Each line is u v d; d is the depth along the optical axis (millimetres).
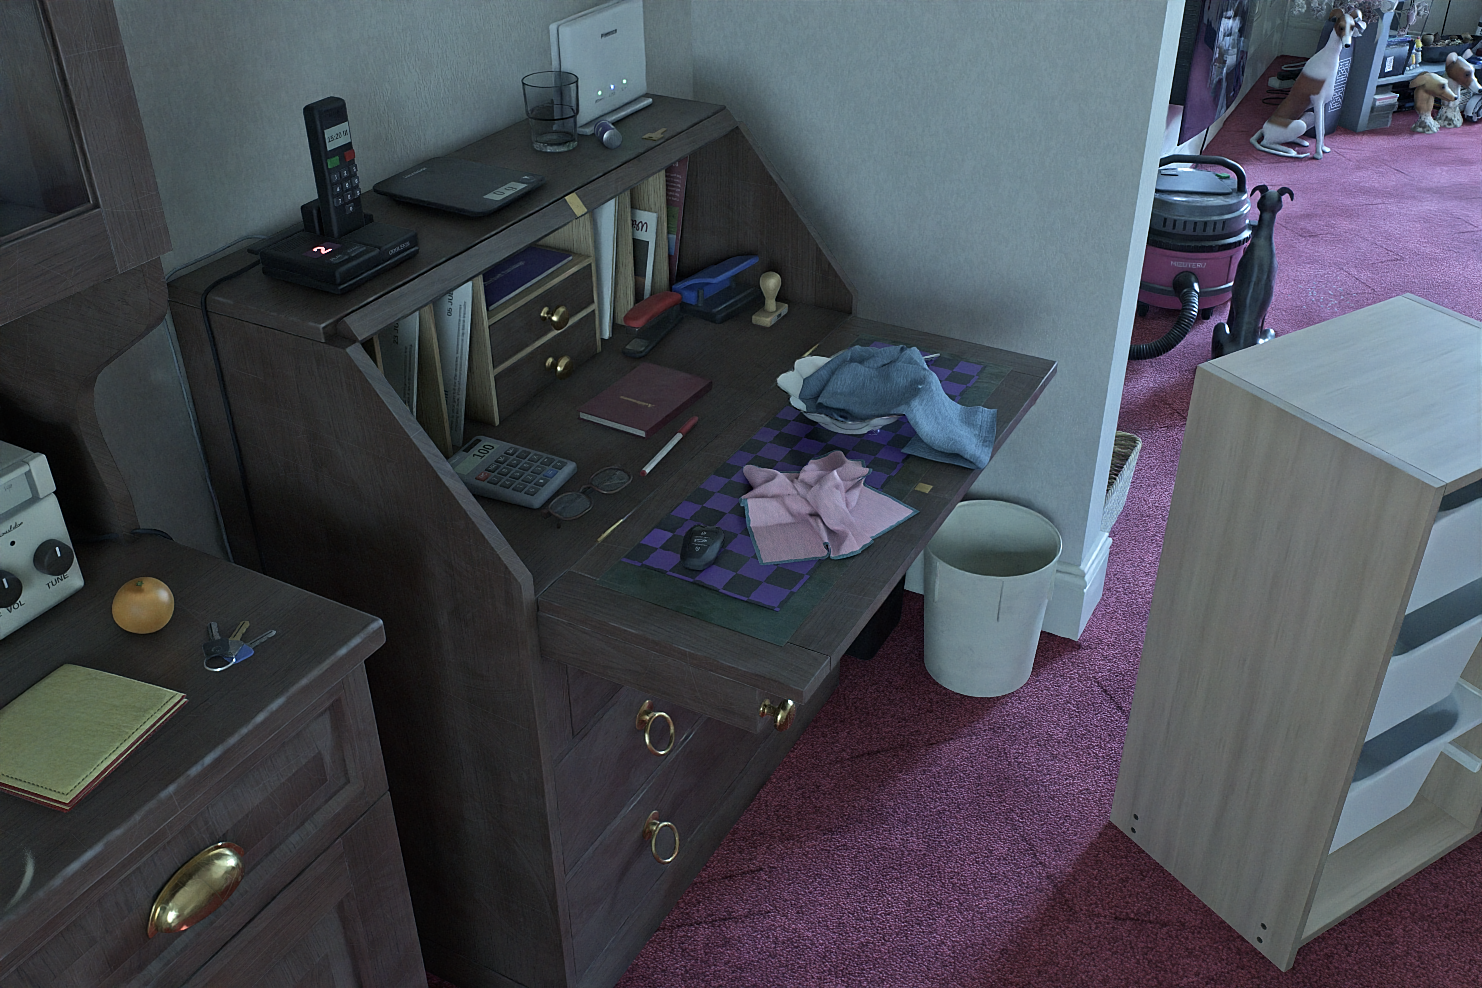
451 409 1748
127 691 1159
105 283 1166
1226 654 1881
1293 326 3748
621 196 1942
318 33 1642
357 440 1468
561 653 1513
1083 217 2209
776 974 1966
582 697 1639
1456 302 3877
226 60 1533
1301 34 5963
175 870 1138
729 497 1651
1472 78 5090
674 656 1425
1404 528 1576
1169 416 3329
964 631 2389
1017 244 2286
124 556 1342
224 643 1218
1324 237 4282
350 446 1479
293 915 1290
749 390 1880
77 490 1351
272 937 1270
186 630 1244
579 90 1889
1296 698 1794
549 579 1513
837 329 2040
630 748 1791
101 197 1058
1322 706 1760
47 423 1318
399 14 1752
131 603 1209
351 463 1492
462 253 1559
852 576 1518
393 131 1797
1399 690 1845
